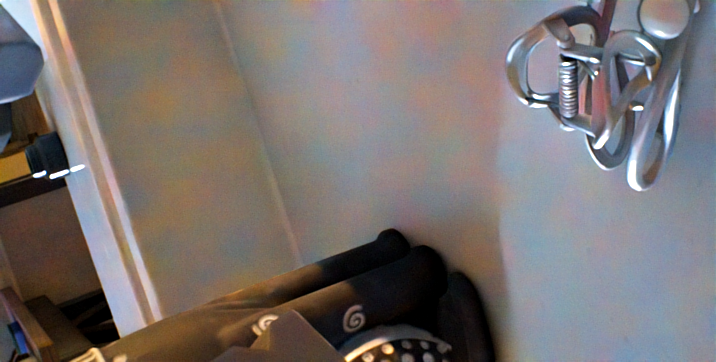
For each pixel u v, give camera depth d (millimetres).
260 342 68
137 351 362
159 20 556
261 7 497
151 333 370
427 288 404
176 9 555
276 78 510
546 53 302
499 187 351
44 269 3128
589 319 327
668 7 219
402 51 382
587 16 243
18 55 77
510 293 369
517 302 366
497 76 330
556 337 349
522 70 247
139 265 586
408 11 368
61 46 627
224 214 568
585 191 307
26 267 3103
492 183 355
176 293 575
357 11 405
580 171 306
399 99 397
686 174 263
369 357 383
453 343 394
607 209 300
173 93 561
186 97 561
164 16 556
